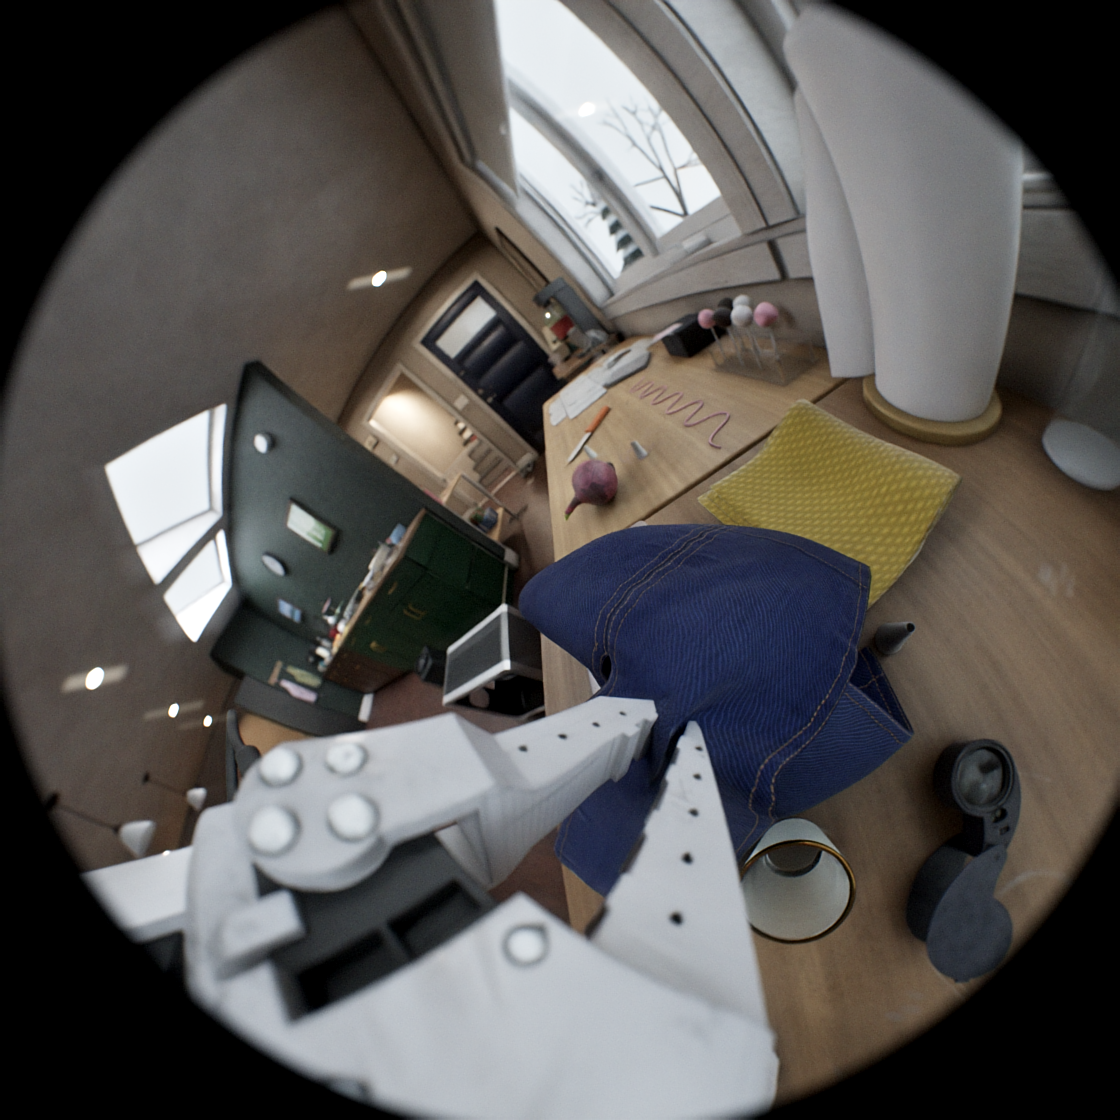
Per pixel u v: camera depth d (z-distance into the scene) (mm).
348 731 2370
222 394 562
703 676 61
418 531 1420
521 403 2807
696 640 72
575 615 129
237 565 1464
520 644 903
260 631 1963
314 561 1657
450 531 1662
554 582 161
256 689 1604
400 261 1110
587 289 999
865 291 91
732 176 117
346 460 1209
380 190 429
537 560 1908
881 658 85
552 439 786
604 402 686
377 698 2789
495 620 964
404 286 1451
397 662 2094
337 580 1848
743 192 131
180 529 665
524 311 2104
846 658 66
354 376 2013
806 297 216
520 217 689
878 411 133
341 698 2534
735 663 63
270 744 2009
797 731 55
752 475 186
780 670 65
